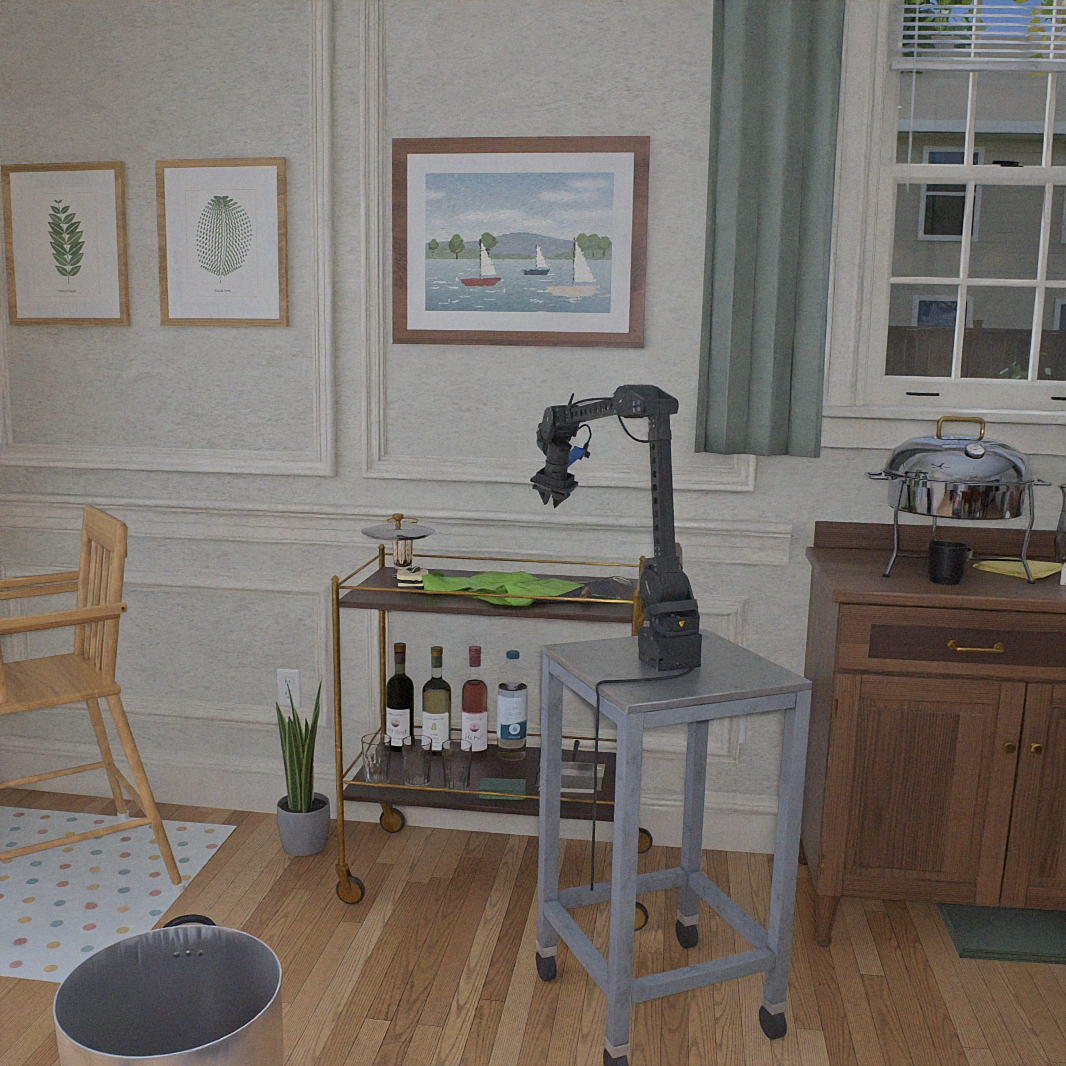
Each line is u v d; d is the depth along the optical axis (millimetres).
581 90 2638
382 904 2618
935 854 2339
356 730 3044
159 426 2960
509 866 2825
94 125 2830
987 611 2226
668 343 2722
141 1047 1853
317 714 2818
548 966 2282
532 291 2732
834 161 2493
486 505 2868
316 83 2715
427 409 2843
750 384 2642
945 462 2278
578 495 2827
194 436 2951
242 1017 1873
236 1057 1578
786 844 2026
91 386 2968
